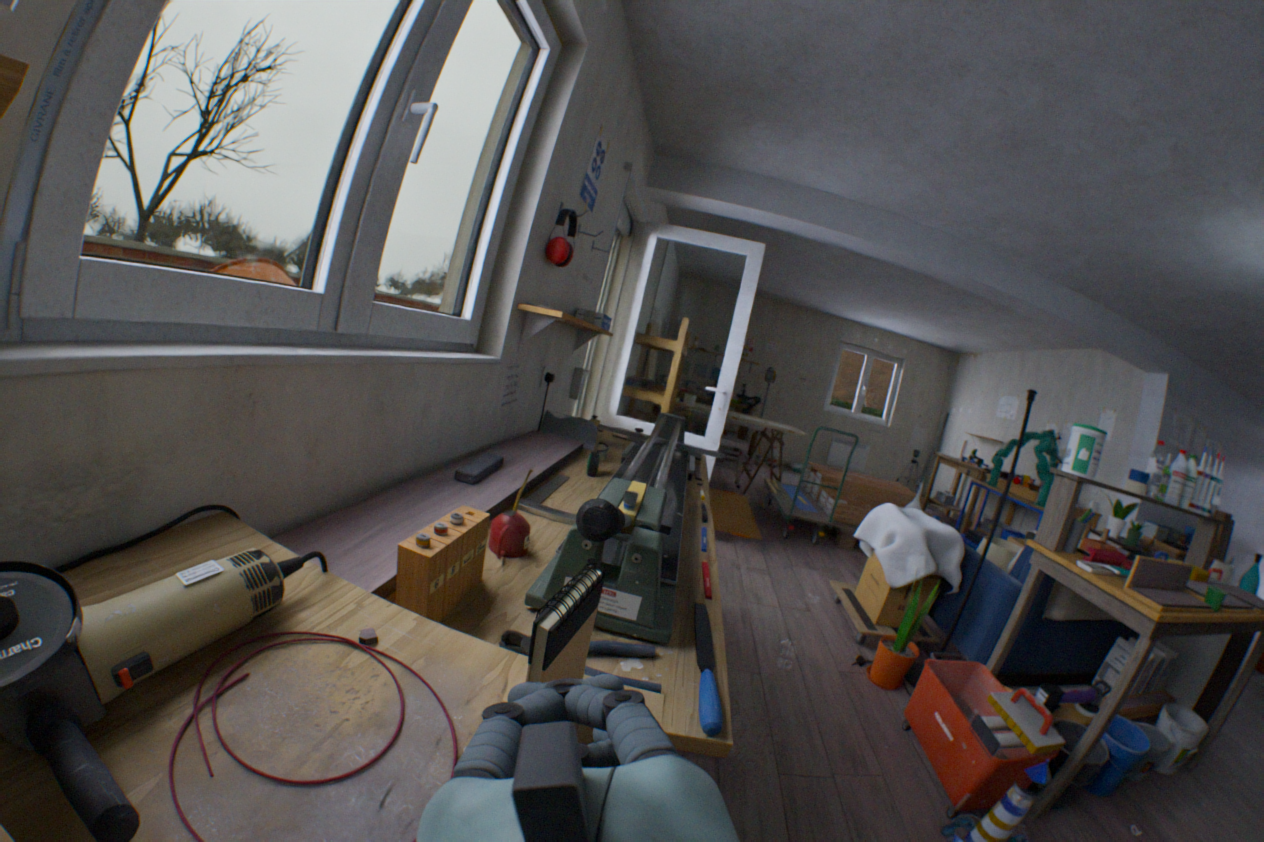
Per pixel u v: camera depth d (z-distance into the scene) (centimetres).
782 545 332.0
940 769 102.1
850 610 212.7
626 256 307.5
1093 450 117.5
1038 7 69.0
